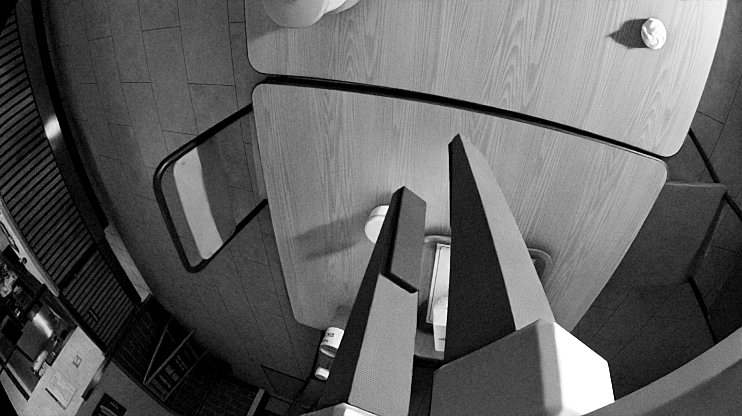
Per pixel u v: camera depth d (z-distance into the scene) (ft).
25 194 5.596
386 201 2.265
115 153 6.768
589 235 1.992
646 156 1.576
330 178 2.271
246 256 7.491
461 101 1.743
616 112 1.503
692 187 2.412
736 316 2.024
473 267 0.166
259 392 13.657
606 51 1.343
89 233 8.071
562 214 1.964
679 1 1.032
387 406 0.190
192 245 7.954
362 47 1.694
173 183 6.727
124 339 9.669
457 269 0.177
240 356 11.806
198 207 2.958
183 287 9.655
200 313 10.458
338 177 2.249
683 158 3.619
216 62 4.722
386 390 0.197
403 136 1.953
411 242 0.289
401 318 0.242
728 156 3.281
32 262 5.884
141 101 5.578
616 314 5.684
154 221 7.900
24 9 4.029
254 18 1.712
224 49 4.557
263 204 3.902
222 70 4.788
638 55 1.289
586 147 1.673
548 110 1.626
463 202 0.215
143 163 6.648
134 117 5.884
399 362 0.217
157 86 5.267
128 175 7.100
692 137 3.033
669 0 1.055
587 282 2.223
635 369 6.639
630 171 1.660
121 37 4.767
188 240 7.877
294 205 2.507
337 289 2.987
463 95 1.715
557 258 2.171
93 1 4.356
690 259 2.856
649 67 1.299
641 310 5.453
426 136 1.915
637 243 2.983
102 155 6.992
